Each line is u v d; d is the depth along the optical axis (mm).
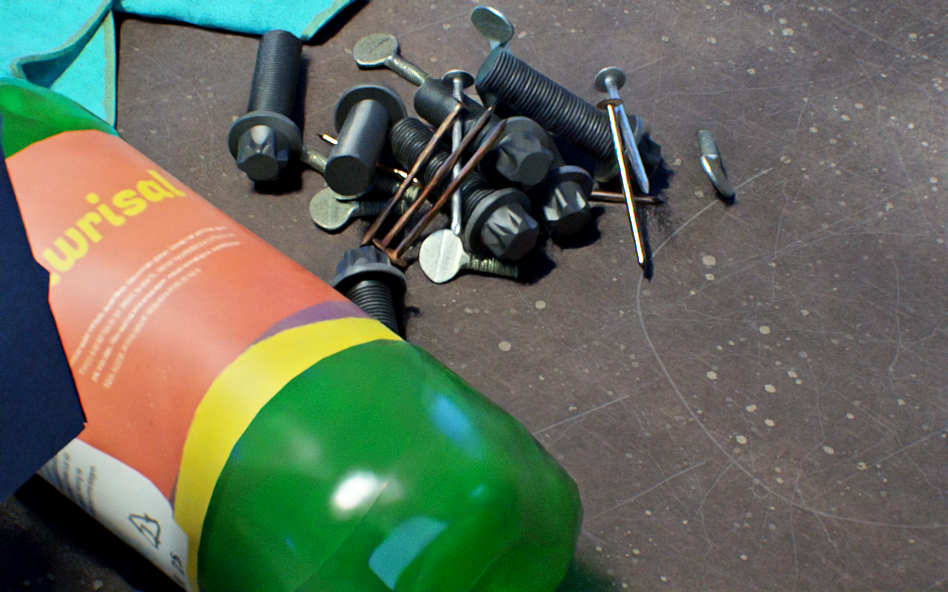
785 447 827
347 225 895
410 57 951
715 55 950
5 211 596
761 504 811
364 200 895
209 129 927
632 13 966
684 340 857
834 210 896
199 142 923
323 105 935
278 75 920
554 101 884
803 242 886
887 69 944
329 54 953
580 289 873
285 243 889
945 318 862
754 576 793
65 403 633
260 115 894
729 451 826
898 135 921
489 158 867
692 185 905
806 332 859
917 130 922
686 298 870
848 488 815
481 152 861
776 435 830
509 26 880
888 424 832
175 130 927
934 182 905
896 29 958
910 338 857
